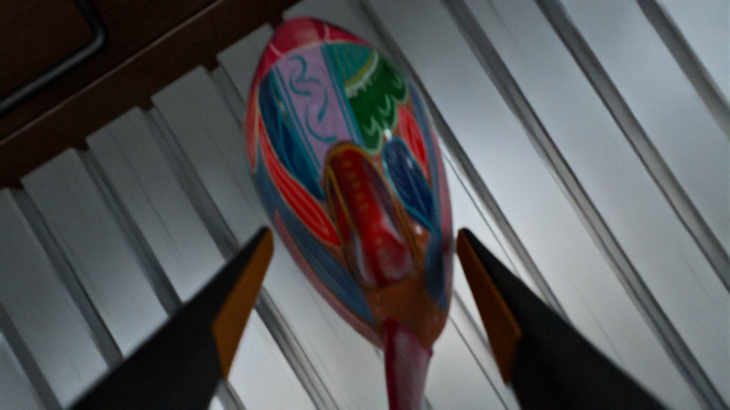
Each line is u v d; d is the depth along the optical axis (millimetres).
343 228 126
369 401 202
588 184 201
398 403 118
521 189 202
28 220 212
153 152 209
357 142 130
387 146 132
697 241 211
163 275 219
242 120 220
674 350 210
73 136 388
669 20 203
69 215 209
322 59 136
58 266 213
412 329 144
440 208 142
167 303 210
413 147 136
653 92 201
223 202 207
